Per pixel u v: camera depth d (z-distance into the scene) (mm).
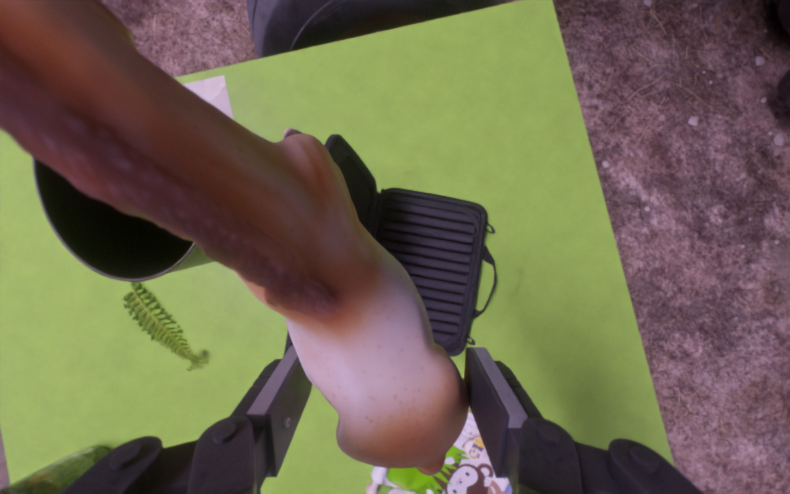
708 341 1321
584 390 601
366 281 78
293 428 92
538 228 614
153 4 1378
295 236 59
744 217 1344
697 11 1382
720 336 1322
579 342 605
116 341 603
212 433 67
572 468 60
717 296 1329
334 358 81
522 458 62
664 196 1347
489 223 614
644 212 1344
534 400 600
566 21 1379
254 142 61
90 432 596
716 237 1340
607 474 63
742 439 1304
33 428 596
